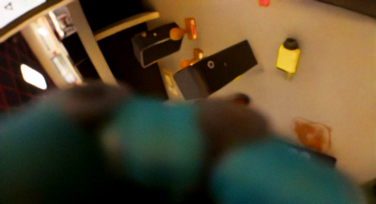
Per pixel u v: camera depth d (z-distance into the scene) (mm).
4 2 107
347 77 141
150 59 422
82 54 395
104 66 425
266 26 211
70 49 353
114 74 648
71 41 346
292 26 175
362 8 81
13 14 124
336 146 196
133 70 693
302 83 211
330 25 129
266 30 215
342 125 174
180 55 506
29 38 3594
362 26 97
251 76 304
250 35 248
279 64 217
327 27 134
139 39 359
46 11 153
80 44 376
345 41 123
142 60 398
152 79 785
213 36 328
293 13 162
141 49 355
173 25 402
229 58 233
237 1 224
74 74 5600
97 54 391
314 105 208
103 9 460
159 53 425
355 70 127
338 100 166
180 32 336
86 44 354
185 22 353
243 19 238
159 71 780
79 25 313
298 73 209
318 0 113
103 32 383
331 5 115
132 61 664
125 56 630
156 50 400
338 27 122
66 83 5518
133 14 538
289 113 265
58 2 154
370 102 123
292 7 158
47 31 3963
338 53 138
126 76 690
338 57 141
